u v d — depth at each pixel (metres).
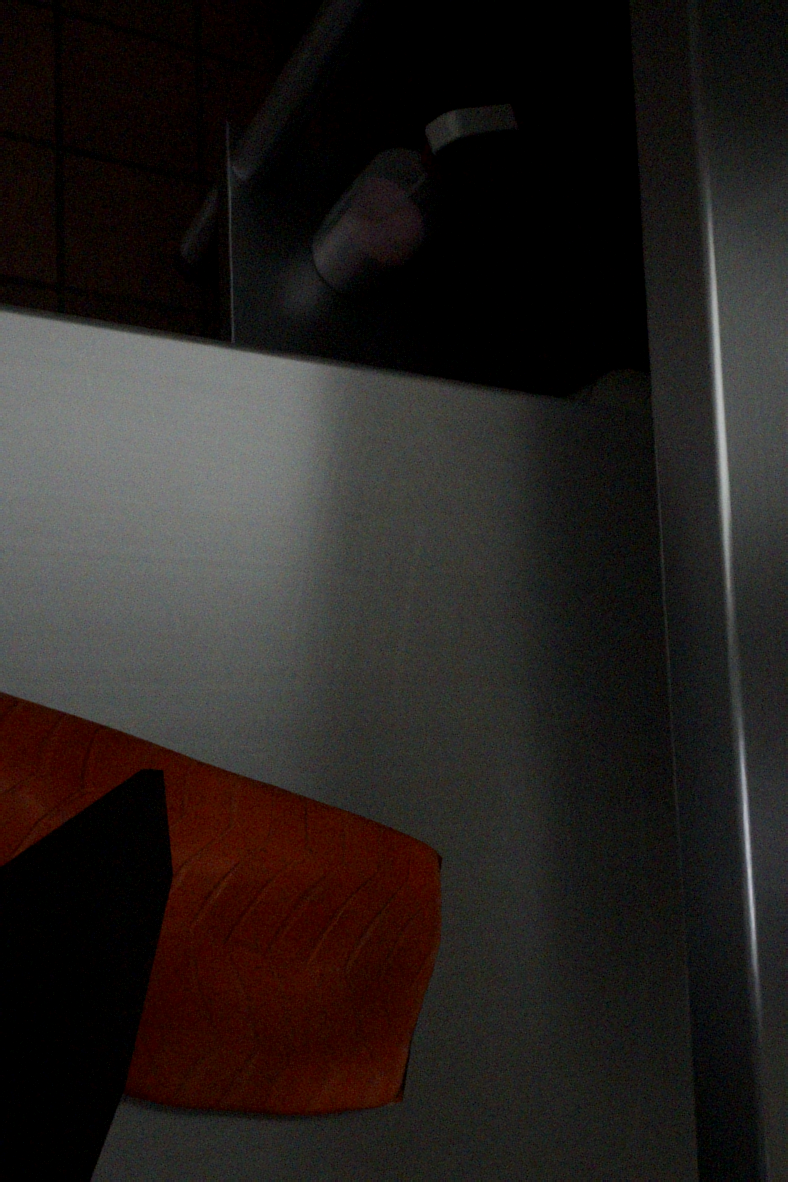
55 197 1.188
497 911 0.347
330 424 0.334
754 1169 0.397
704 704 0.420
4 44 1.176
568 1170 0.351
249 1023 0.290
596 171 1.550
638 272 1.305
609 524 0.384
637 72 0.457
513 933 0.349
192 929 0.280
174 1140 0.291
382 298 1.127
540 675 0.363
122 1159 0.284
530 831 0.356
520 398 0.370
